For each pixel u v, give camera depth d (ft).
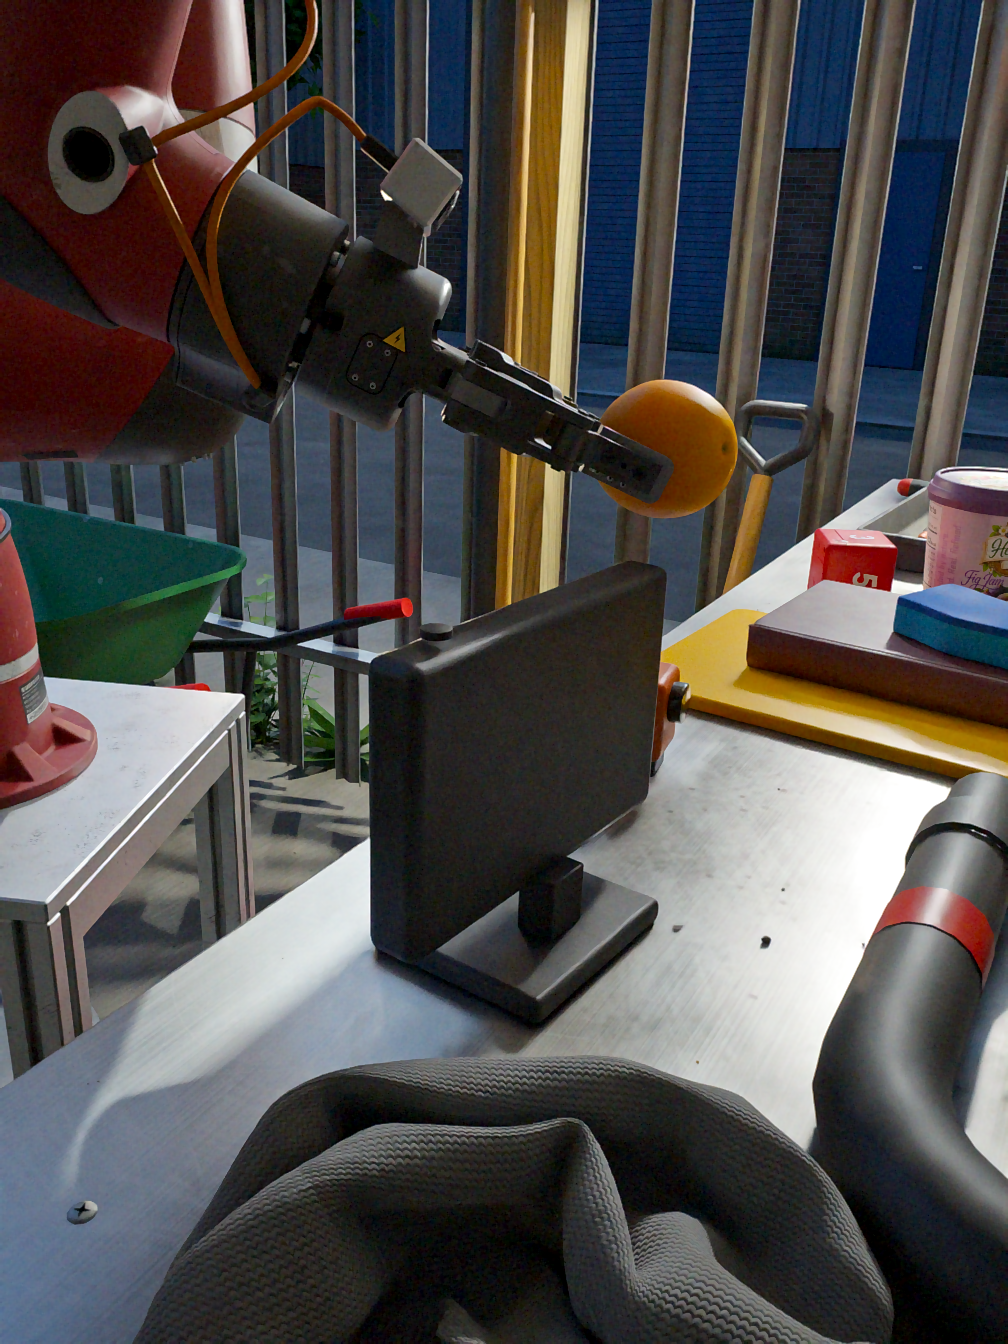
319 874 1.812
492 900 1.498
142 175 1.497
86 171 1.743
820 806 2.094
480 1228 1.120
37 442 2.348
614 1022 1.490
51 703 3.228
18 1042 2.481
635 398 1.722
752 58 5.284
